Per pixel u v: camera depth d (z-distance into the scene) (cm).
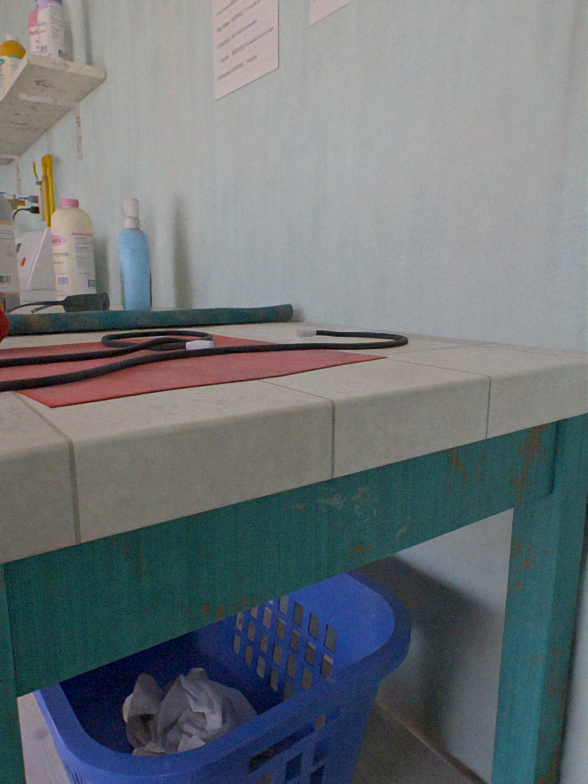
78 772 44.7
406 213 73.1
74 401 32.9
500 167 61.6
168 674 91.0
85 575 28.6
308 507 36.6
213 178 112.7
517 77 58.9
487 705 71.4
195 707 73.7
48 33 150.3
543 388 46.6
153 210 138.4
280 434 31.8
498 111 61.1
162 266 137.8
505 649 60.5
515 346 60.2
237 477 30.6
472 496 46.7
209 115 111.2
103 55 154.0
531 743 59.2
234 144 105.0
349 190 81.3
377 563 85.5
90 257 126.7
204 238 118.6
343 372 43.6
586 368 50.1
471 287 66.4
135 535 29.9
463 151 65.2
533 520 56.1
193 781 43.7
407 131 71.5
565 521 54.5
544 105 56.9
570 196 55.8
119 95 147.9
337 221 84.2
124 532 29.5
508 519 65.8
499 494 49.0
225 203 110.0
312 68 84.9
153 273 142.8
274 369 44.4
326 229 86.4
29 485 24.4
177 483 28.6
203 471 29.3
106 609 29.6
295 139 90.1
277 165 94.8
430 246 70.6
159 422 28.5
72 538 25.9
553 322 58.7
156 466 27.7
